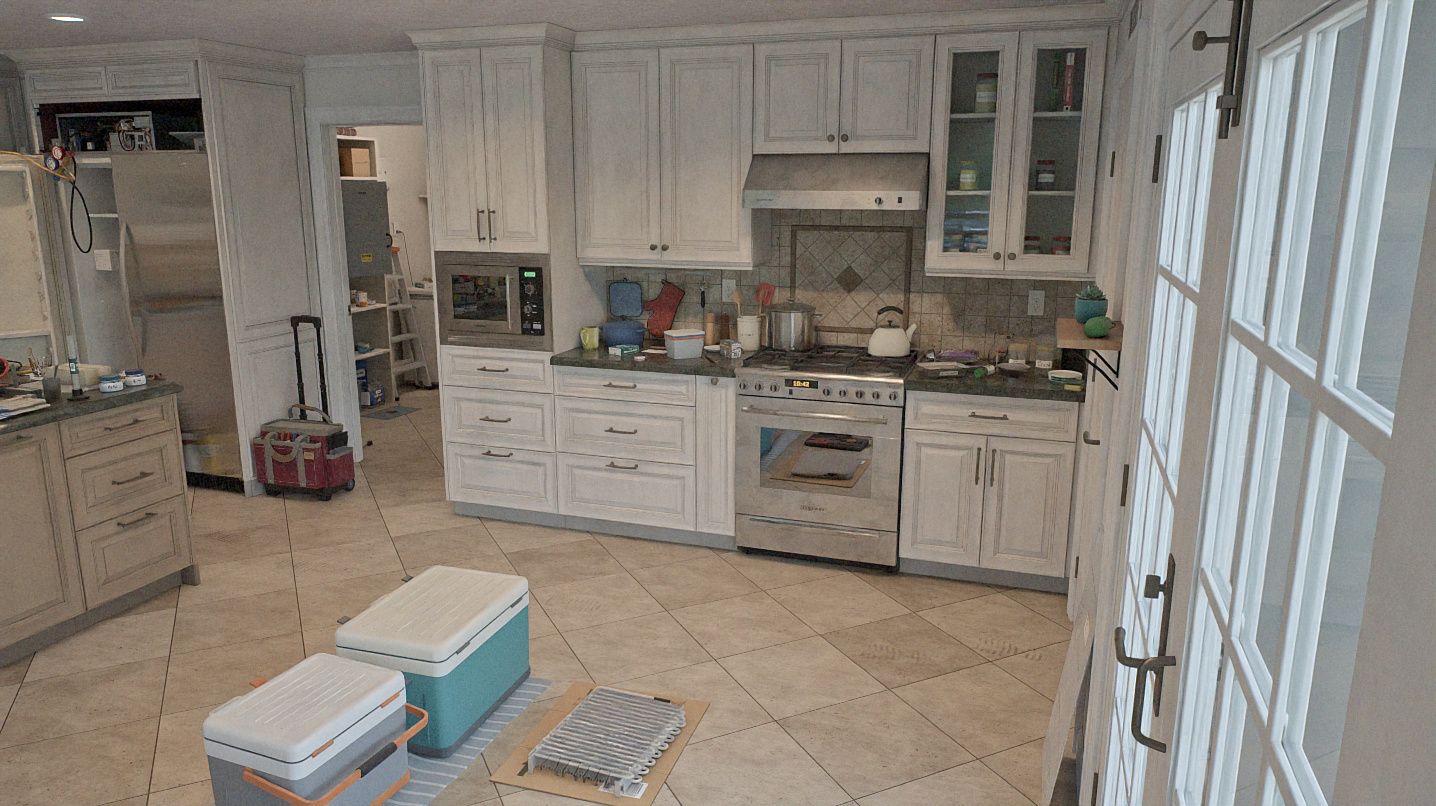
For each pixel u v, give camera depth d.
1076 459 3.926
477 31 4.377
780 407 4.244
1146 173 2.104
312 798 2.423
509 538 4.736
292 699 2.582
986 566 4.120
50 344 5.406
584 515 4.739
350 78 5.395
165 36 4.675
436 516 5.046
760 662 3.517
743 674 3.431
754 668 3.473
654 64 4.443
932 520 4.158
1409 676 0.549
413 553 4.543
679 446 4.497
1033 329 4.450
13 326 5.328
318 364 5.764
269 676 3.412
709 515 4.520
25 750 2.966
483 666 3.057
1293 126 0.948
